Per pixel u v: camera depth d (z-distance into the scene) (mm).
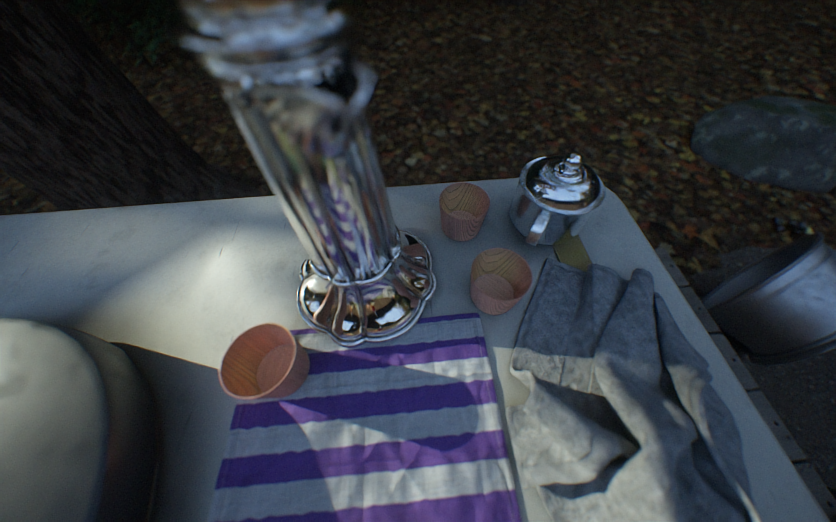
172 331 307
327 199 177
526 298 325
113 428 215
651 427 201
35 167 1051
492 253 307
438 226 384
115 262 356
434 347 294
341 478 235
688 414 249
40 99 954
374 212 209
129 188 1239
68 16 1027
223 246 369
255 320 313
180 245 370
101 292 334
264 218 395
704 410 238
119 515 197
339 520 221
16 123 943
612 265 349
